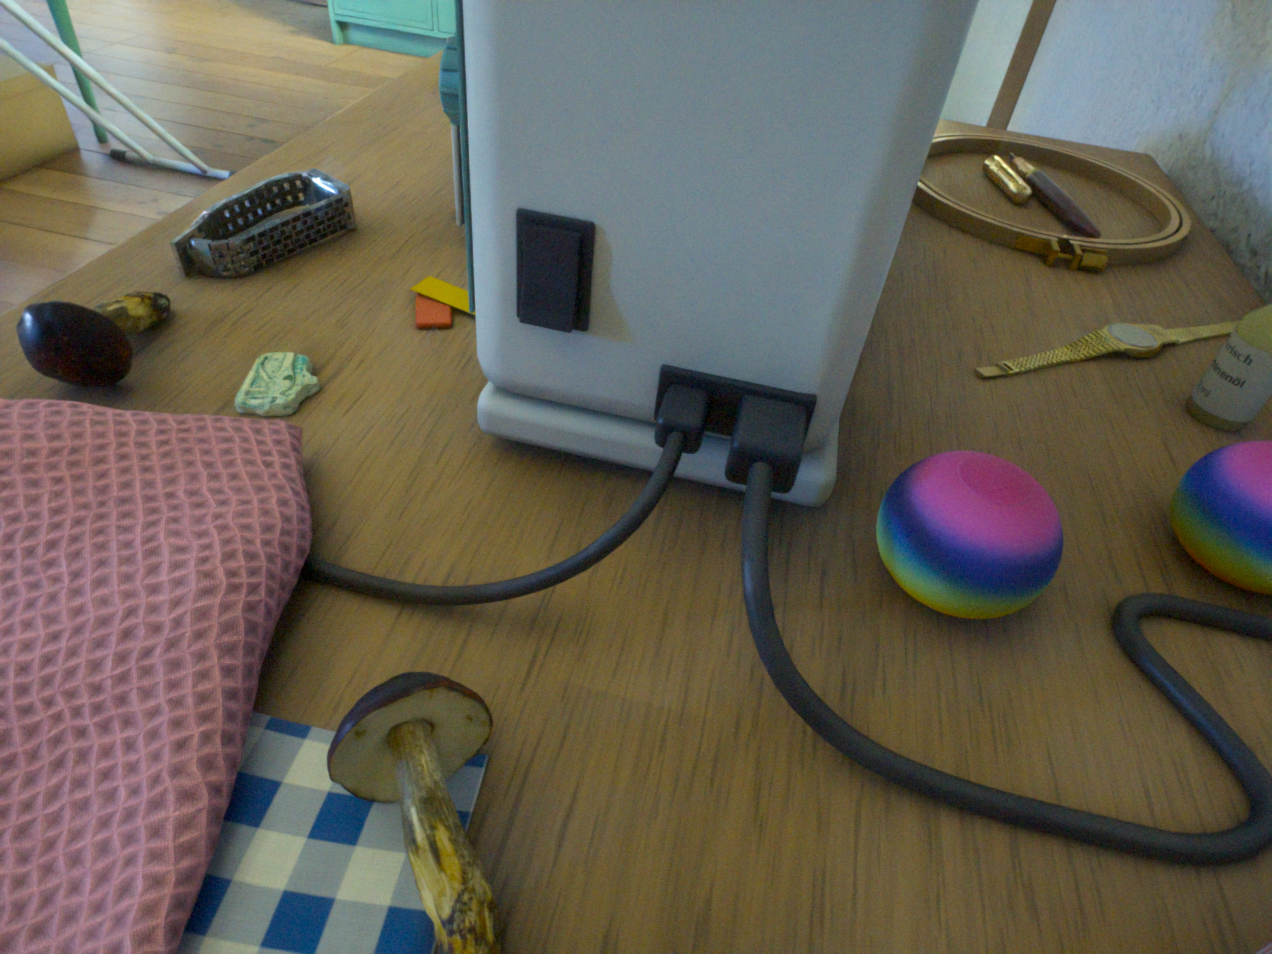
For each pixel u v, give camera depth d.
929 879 0.183
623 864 0.179
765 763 0.201
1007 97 1.141
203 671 0.182
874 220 0.199
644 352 0.237
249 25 3.196
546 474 0.274
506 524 0.254
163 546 0.200
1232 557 0.248
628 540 0.254
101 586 0.191
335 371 0.305
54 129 2.103
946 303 0.396
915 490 0.230
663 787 0.194
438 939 0.156
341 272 0.361
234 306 0.332
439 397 0.300
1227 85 0.557
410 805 0.163
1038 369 0.357
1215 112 0.565
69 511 0.202
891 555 0.234
